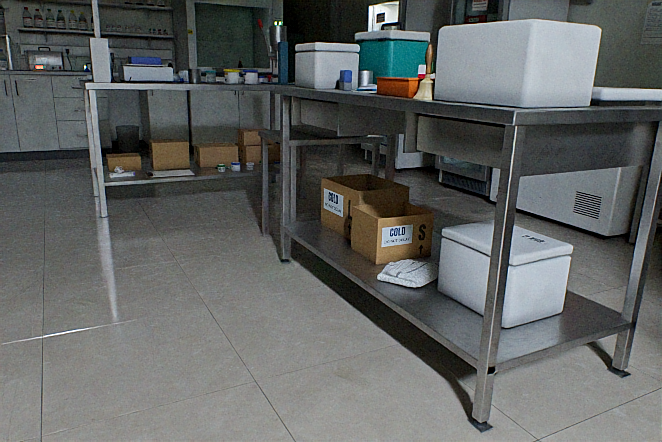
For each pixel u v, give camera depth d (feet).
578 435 4.764
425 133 5.440
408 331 6.599
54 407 4.956
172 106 18.928
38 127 17.137
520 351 4.894
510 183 4.165
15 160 17.266
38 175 15.182
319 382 5.467
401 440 4.638
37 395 5.130
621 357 5.685
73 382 5.354
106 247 9.342
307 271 8.479
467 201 13.449
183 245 9.554
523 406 5.162
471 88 4.613
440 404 5.158
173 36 19.622
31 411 4.892
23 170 15.830
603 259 9.413
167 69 11.292
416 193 14.191
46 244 9.413
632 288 5.487
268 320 6.788
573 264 9.121
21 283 7.722
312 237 8.072
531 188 11.843
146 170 12.481
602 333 5.344
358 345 6.229
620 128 4.899
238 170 12.695
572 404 5.214
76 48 18.701
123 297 7.347
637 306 5.524
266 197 10.029
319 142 8.745
